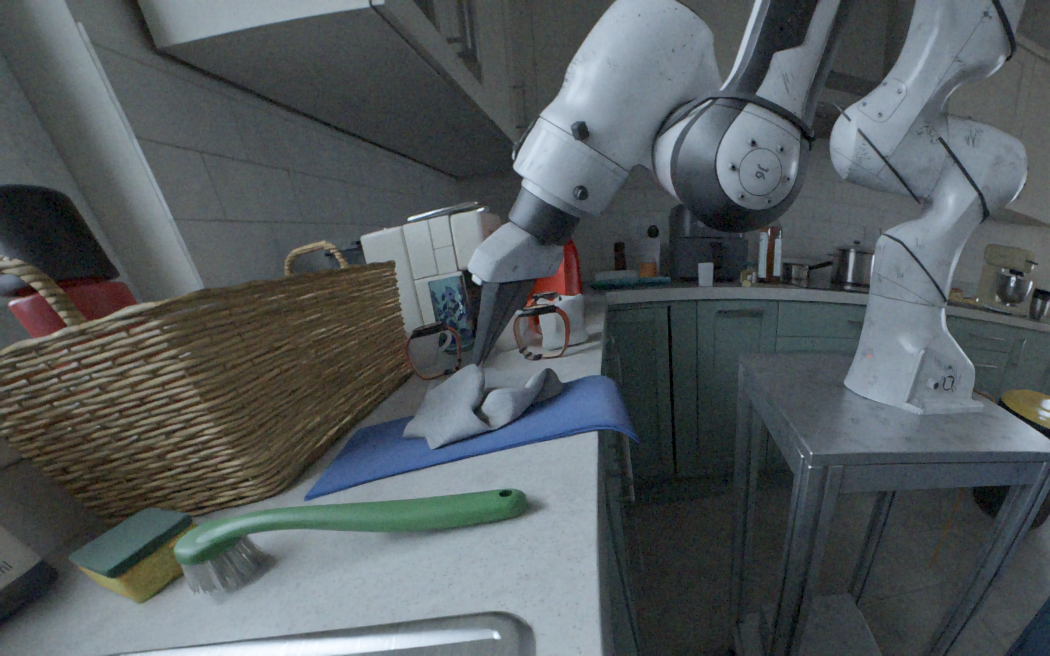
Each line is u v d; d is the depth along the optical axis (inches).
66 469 5.91
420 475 10.47
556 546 8.19
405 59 14.28
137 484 7.17
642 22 6.66
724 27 33.74
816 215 63.87
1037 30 40.38
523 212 10.18
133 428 6.33
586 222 56.37
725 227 10.32
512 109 33.09
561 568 7.69
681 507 70.45
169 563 6.26
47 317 4.46
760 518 68.54
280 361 9.16
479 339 13.21
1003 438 18.32
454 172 42.17
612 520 27.83
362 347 14.04
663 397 57.35
